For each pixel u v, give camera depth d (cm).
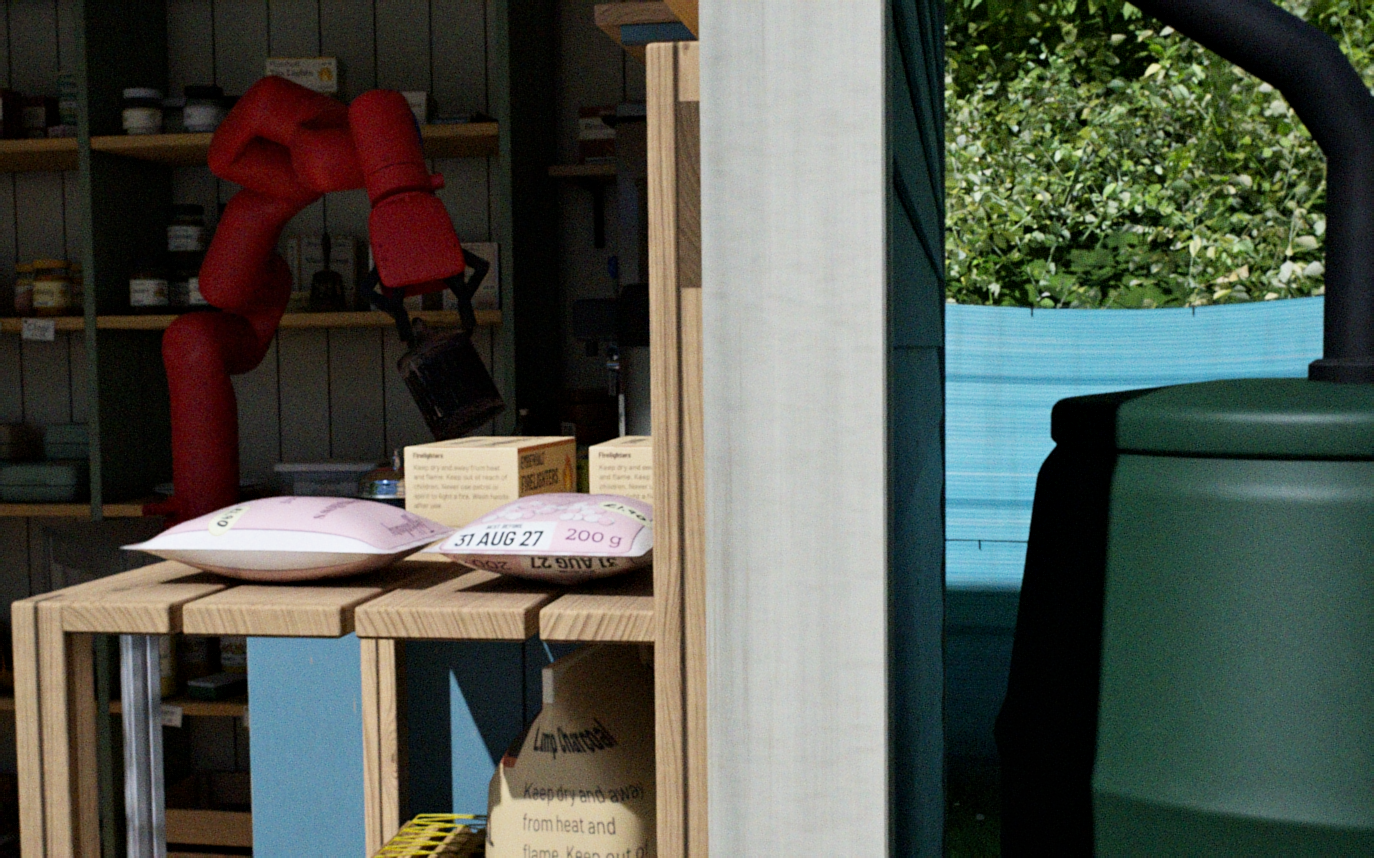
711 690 90.3
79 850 102.9
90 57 297.1
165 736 324.6
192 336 238.5
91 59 297.5
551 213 311.4
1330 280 120.7
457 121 286.8
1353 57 586.5
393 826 160.7
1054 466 126.6
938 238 292.2
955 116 568.9
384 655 159.6
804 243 87.8
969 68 687.6
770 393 88.7
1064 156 575.8
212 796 330.7
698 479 93.9
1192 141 636.6
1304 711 107.5
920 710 164.5
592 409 280.1
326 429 325.7
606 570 100.8
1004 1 679.8
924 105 181.6
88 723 103.9
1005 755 127.8
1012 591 518.5
